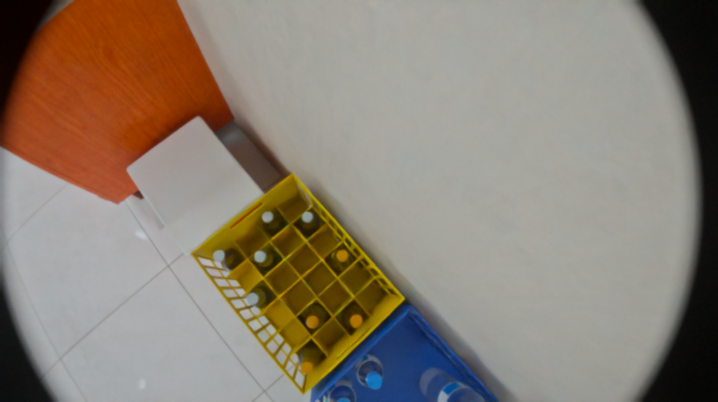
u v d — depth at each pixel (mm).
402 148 335
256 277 932
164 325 1101
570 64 141
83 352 1043
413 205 414
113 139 877
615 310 223
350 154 474
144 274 1145
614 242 186
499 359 570
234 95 918
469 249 369
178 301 1129
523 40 153
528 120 185
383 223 580
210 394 1051
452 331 724
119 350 1061
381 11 221
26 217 1156
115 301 1107
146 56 754
